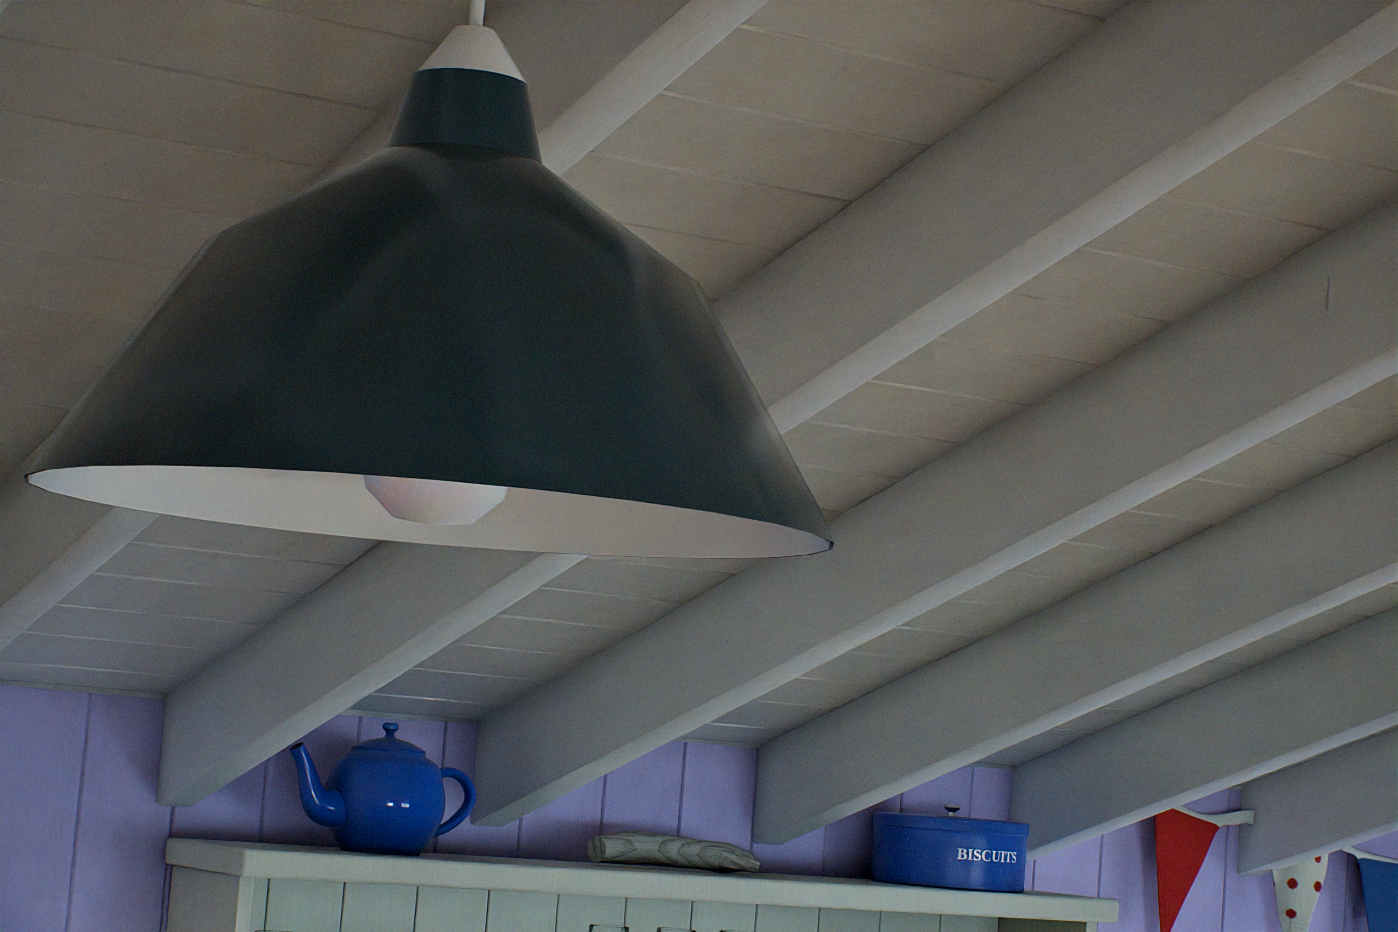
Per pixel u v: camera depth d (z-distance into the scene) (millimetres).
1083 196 2112
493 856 3701
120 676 3415
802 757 3813
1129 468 2678
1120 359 2707
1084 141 2119
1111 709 3860
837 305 2368
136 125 2158
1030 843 4052
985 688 3500
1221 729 3750
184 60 2073
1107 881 4177
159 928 3479
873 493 3015
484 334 1026
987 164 2216
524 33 1983
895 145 2277
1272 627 3133
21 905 3399
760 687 3205
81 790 3442
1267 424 2556
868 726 3695
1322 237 2498
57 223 2299
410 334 1022
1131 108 2078
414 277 1038
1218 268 2543
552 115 1934
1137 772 3879
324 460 990
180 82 2102
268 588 3158
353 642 3071
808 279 2409
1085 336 2664
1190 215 2437
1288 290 2526
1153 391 2662
